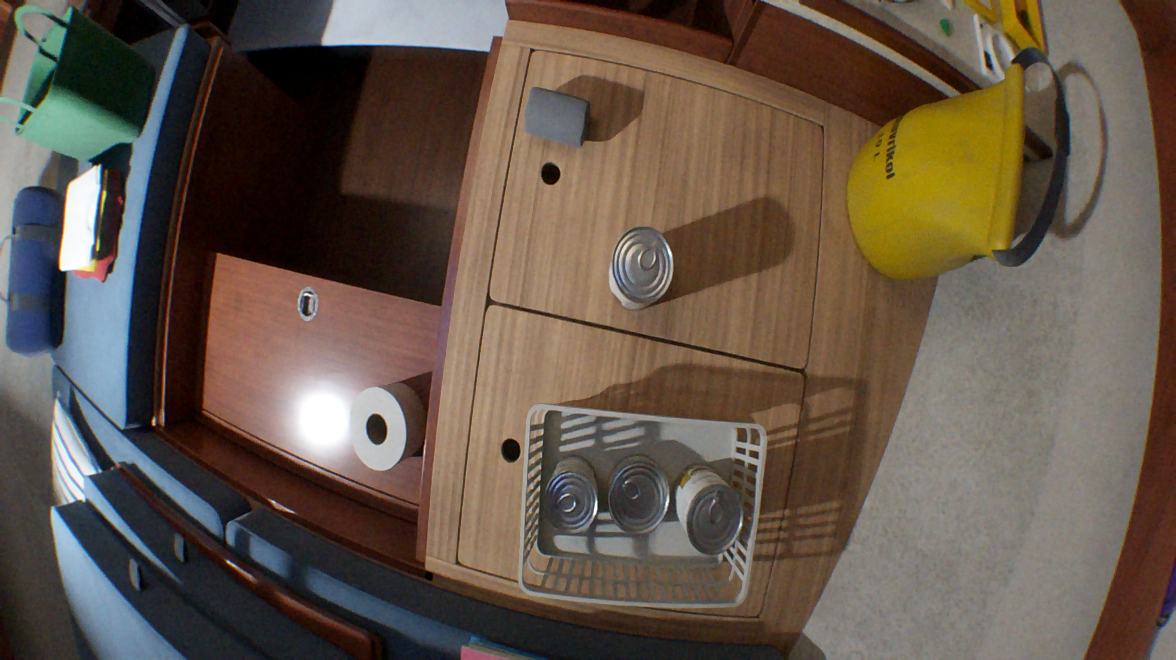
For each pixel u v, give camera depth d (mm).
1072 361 364
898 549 561
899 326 659
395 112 1243
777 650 628
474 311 663
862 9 492
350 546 654
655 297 556
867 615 558
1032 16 469
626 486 617
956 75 460
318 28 1021
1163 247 146
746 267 663
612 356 661
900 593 525
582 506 573
